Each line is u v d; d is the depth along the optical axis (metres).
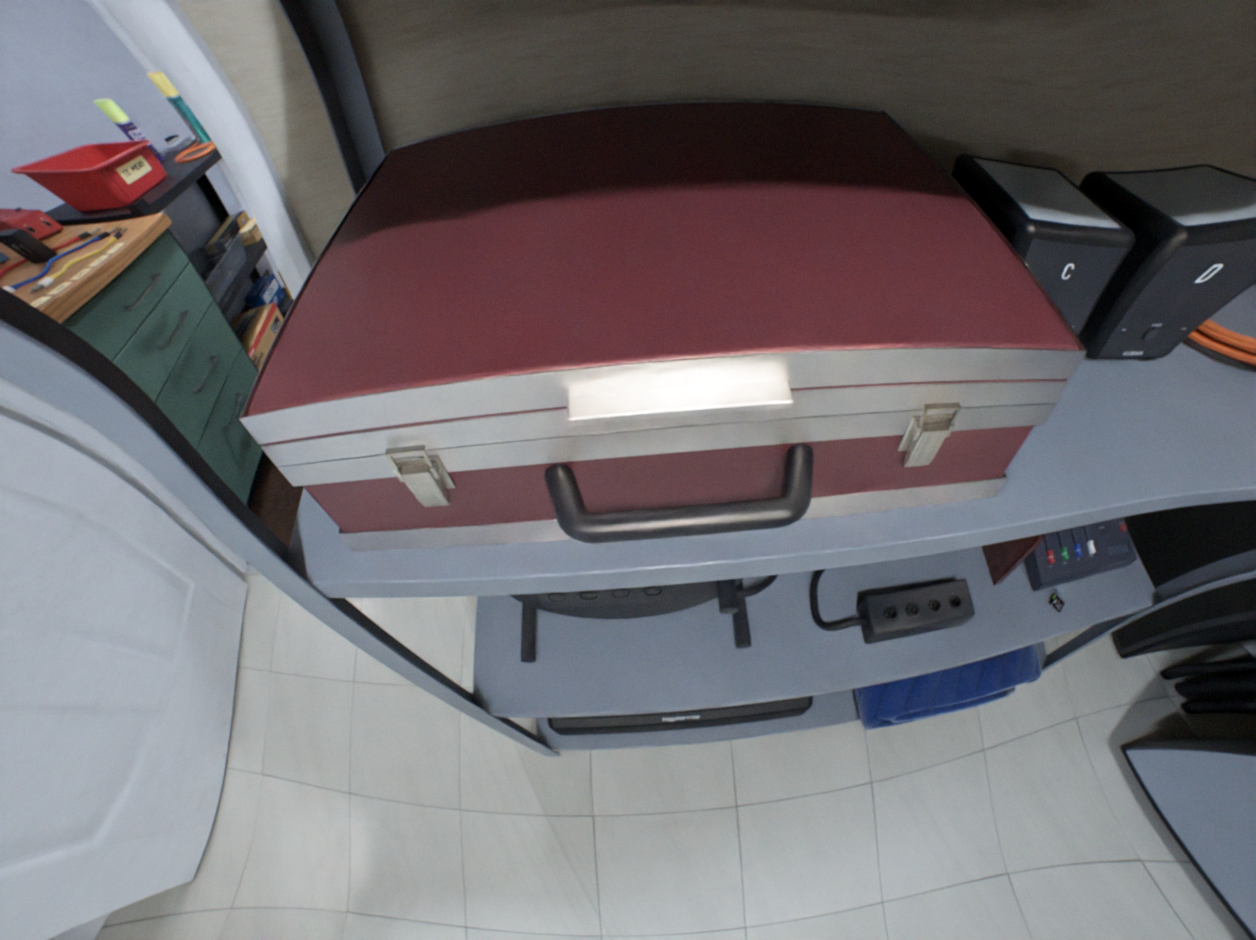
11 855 0.727
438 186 0.366
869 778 1.064
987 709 1.106
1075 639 0.955
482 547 0.370
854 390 0.264
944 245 0.291
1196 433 0.378
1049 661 1.050
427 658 1.292
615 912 0.934
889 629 0.720
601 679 0.764
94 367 0.199
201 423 1.249
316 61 0.373
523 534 0.362
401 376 0.253
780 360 0.246
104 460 0.919
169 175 1.213
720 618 0.803
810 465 0.293
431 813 1.070
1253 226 0.310
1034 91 0.445
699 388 0.257
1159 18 0.404
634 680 0.761
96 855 0.805
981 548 0.824
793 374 0.254
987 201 0.354
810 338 0.249
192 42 0.365
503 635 0.807
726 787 1.091
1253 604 0.806
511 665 0.781
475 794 1.101
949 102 0.467
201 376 1.245
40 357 0.163
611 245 0.298
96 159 1.155
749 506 0.280
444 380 0.250
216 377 1.320
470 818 1.067
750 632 0.788
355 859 0.986
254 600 1.388
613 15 0.406
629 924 0.915
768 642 0.777
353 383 0.254
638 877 0.983
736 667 0.761
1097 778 0.959
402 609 1.368
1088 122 0.469
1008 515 0.354
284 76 0.403
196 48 0.368
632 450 0.295
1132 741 0.992
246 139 0.433
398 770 1.129
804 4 0.394
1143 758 0.873
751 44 0.435
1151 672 1.073
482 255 0.303
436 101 0.464
